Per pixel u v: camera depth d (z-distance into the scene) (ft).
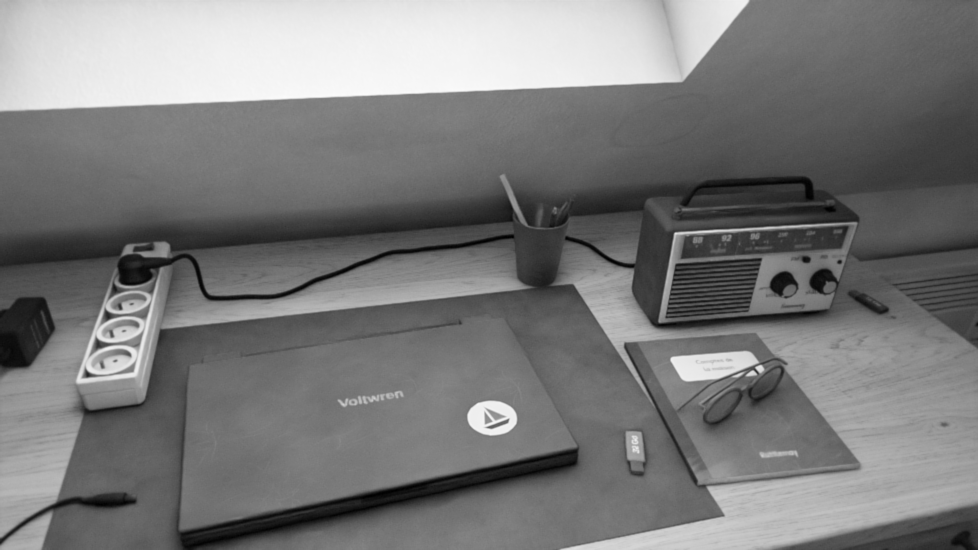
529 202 3.849
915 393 2.692
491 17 2.740
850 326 3.052
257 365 2.563
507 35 2.731
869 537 2.187
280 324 2.907
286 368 2.555
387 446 2.251
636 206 4.204
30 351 2.626
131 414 2.438
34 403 2.472
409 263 3.360
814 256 2.920
